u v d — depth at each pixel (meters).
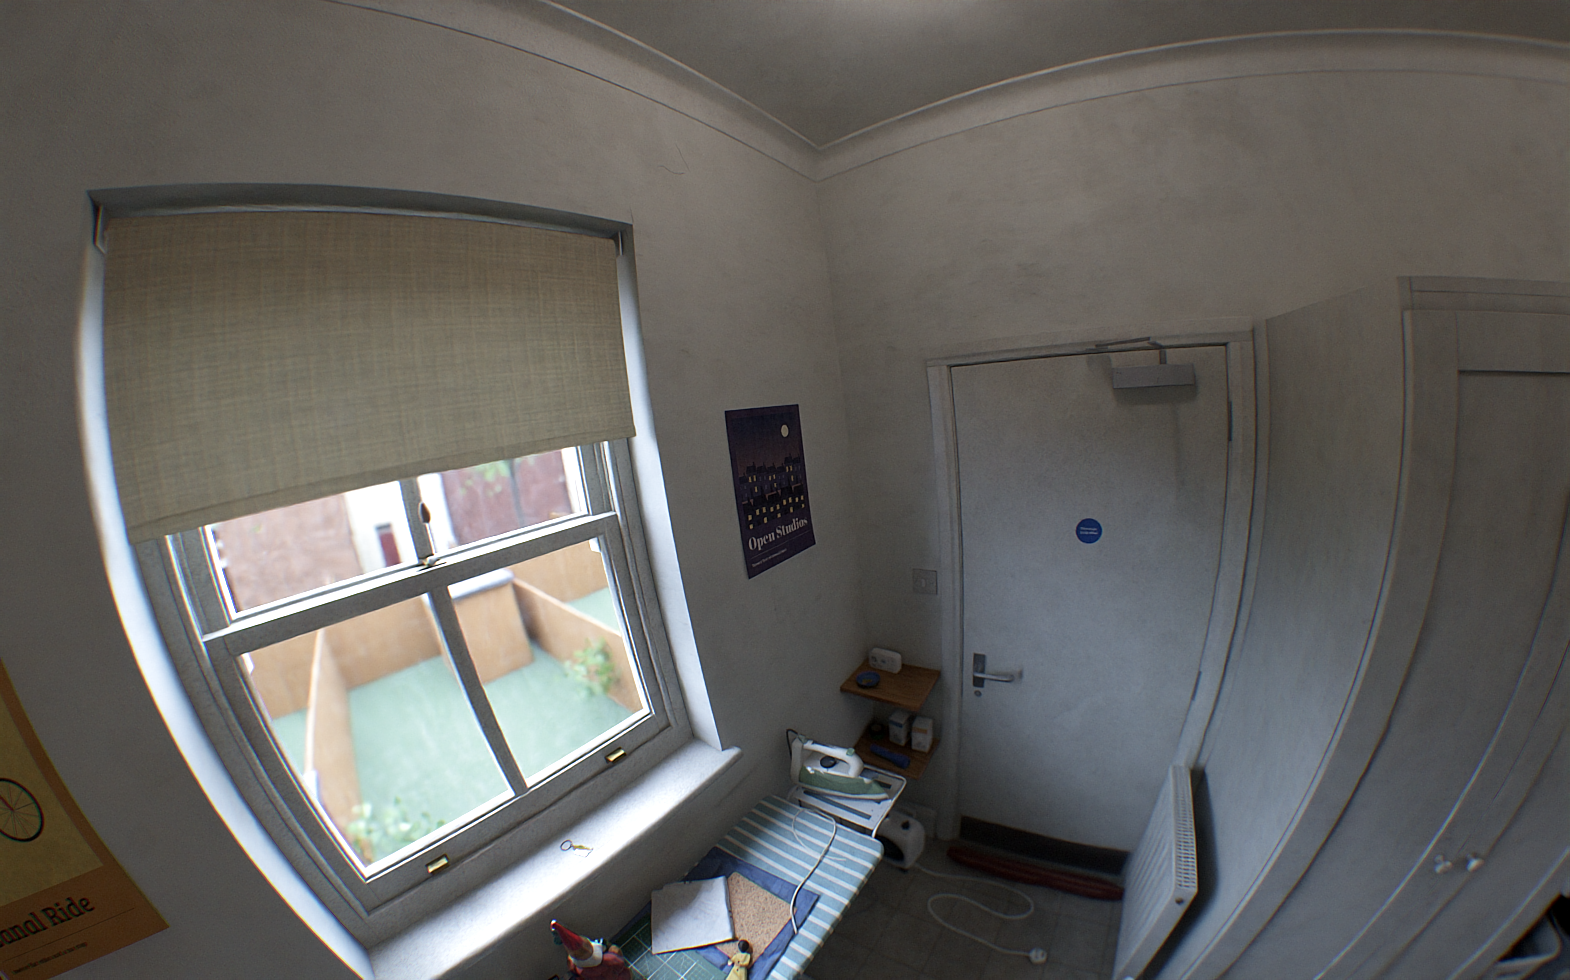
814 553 1.338
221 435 0.308
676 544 0.917
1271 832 0.469
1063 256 0.999
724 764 0.958
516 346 0.668
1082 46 0.702
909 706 1.309
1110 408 1.017
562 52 0.605
